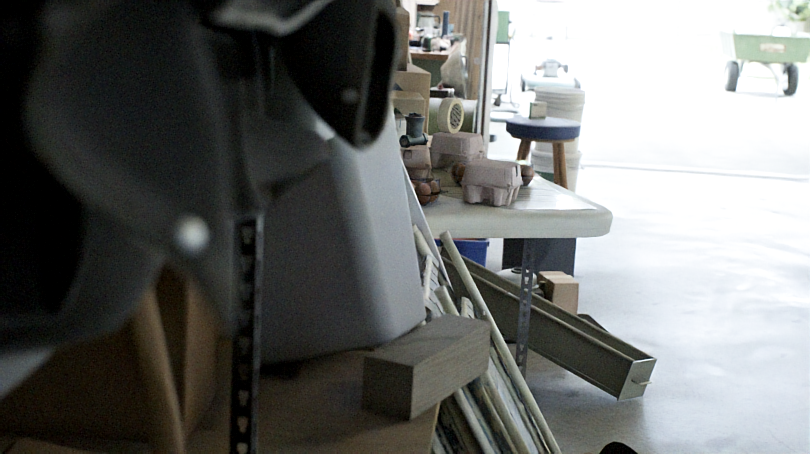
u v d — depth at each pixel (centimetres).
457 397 238.0
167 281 179.2
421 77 475.1
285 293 211.0
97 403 184.0
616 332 522.6
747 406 442.1
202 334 191.4
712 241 706.1
